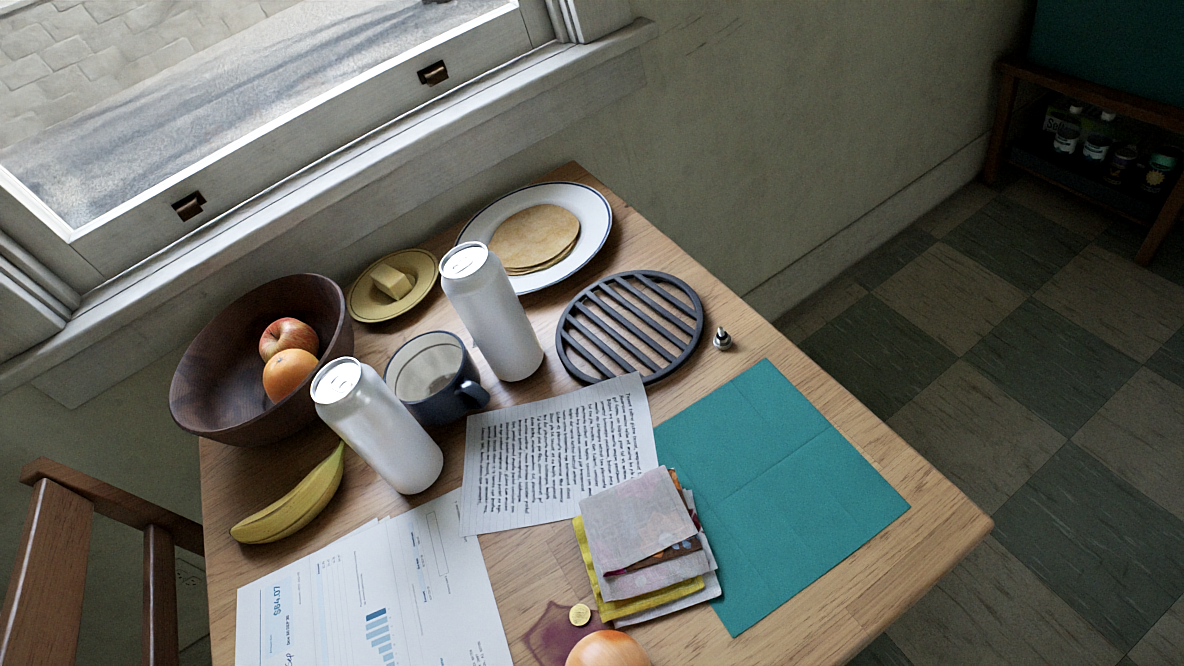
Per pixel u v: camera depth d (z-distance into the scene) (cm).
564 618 51.2
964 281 155.9
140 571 102.9
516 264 83.5
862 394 141.4
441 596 55.0
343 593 57.0
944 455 125.8
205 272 76.9
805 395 60.8
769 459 57.0
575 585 53.1
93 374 78.6
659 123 109.4
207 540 65.4
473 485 62.7
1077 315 139.7
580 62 89.2
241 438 64.8
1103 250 150.7
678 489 55.5
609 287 76.6
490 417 68.4
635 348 68.9
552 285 81.1
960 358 140.8
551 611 51.9
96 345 76.8
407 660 51.3
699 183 122.9
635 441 61.9
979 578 107.3
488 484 62.4
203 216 82.0
